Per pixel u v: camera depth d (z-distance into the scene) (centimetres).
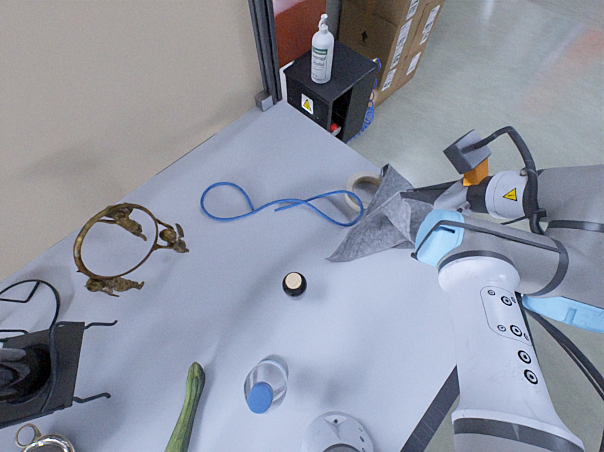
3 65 35.0
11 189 44.9
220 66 58.5
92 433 43.3
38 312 51.6
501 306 18.3
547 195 25.6
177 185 63.8
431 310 51.0
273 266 55.0
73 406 44.9
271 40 59.8
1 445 42.8
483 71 204.8
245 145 68.9
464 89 196.5
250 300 52.1
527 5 243.0
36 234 53.2
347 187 60.1
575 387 115.7
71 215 56.0
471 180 33.4
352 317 50.6
